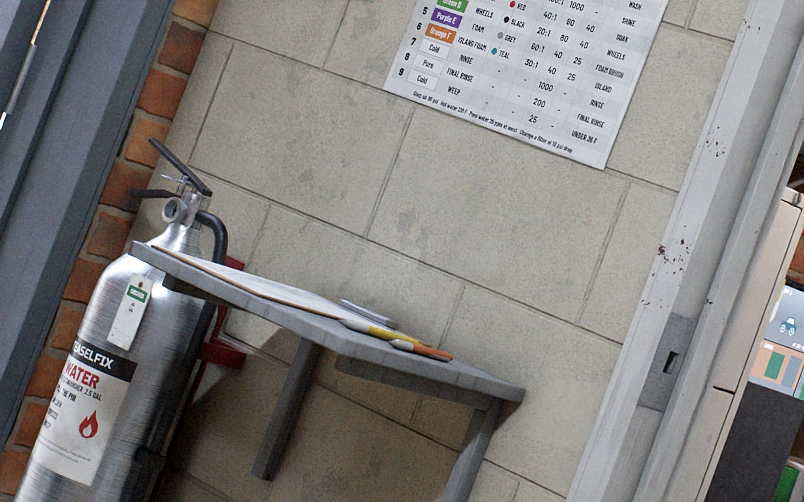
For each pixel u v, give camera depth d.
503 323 2.893
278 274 3.159
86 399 3.033
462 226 2.982
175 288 2.843
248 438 3.103
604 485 2.713
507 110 2.990
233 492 3.091
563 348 2.824
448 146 3.037
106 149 3.286
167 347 3.050
